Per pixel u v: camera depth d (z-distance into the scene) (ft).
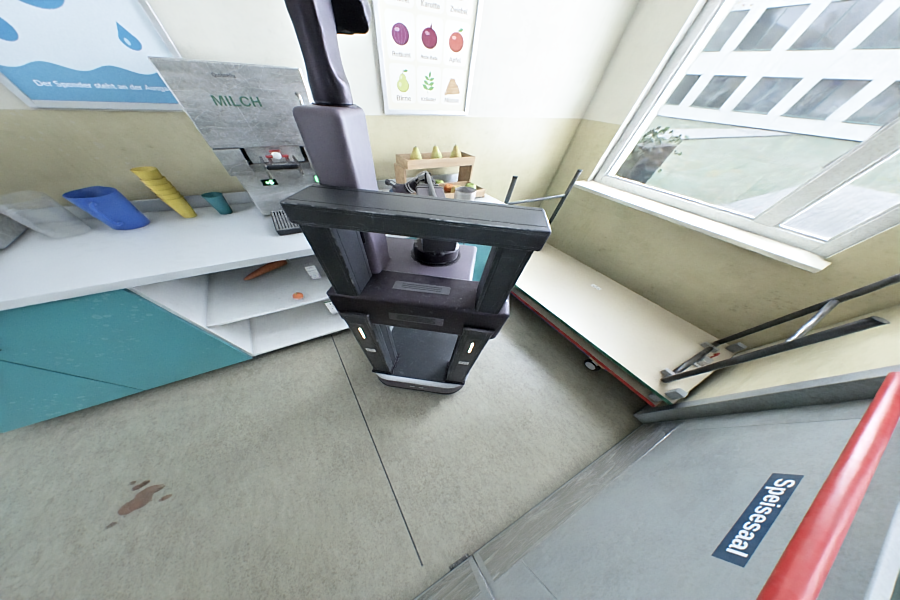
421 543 2.946
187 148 3.047
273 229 3.207
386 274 2.195
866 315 3.334
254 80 2.141
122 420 3.735
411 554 2.873
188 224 3.171
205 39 2.468
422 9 2.939
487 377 4.651
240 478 3.301
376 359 3.252
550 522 2.690
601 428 4.076
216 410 3.923
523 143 5.139
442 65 3.464
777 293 3.988
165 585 2.597
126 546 2.786
